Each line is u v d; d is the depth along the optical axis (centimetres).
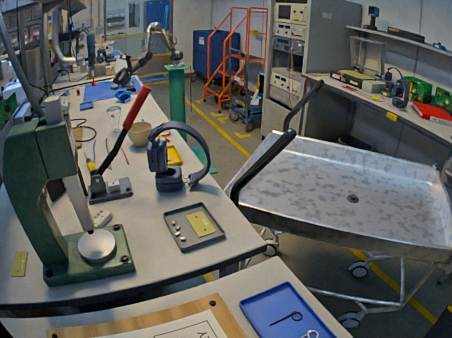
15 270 38.9
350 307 122.6
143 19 719.9
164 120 118.0
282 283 46.7
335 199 105.0
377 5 204.2
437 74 170.6
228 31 451.2
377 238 73.2
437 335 87.4
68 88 170.8
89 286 42.5
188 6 483.8
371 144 253.4
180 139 102.2
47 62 162.6
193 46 486.3
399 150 223.0
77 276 41.4
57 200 64.5
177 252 54.6
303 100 128.2
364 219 93.5
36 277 39.9
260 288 47.3
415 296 119.8
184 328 36.6
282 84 254.9
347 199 104.5
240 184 80.8
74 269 42.2
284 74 250.4
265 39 360.1
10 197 32.4
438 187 102.0
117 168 82.2
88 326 32.7
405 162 116.2
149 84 505.1
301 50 221.9
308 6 194.6
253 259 159.1
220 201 71.3
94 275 43.4
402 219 91.8
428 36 167.8
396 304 94.2
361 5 217.5
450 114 152.3
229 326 37.7
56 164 35.1
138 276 47.4
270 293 45.7
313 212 98.0
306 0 199.4
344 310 121.3
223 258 54.1
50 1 128.9
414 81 172.3
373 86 176.4
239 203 88.4
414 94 175.3
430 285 124.3
